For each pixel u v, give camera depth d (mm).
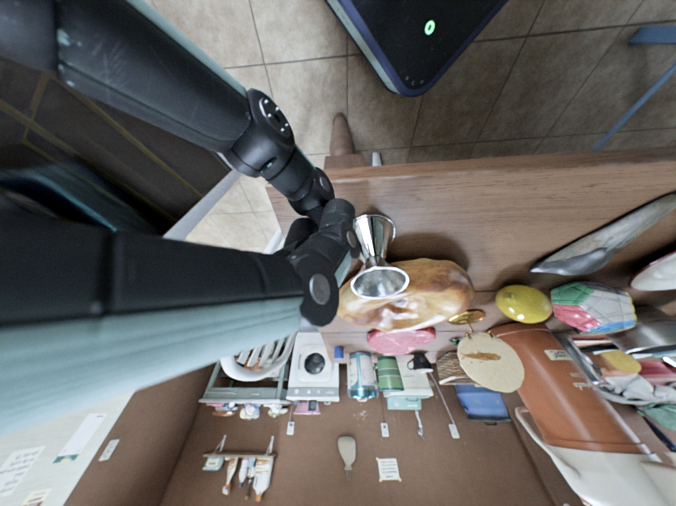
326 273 58
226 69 622
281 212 189
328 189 112
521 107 692
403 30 399
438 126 740
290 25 549
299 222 114
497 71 619
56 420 878
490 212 187
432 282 211
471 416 1981
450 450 2004
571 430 297
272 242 472
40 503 824
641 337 322
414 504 1775
